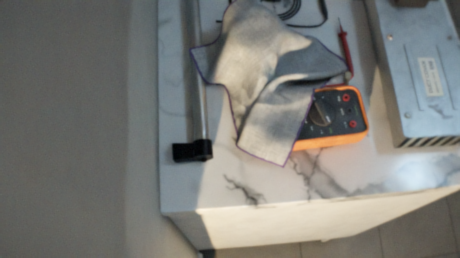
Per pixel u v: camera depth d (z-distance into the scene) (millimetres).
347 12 734
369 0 710
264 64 601
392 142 642
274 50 603
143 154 498
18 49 183
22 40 187
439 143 626
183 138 642
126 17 443
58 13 237
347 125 614
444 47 650
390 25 664
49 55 221
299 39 638
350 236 1465
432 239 1458
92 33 309
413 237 1461
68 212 234
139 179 461
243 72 642
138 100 489
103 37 341
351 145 640
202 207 603
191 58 668
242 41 606
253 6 626
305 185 616
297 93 626
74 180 250
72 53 260
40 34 209
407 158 632
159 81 678
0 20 166
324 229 1079
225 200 607
